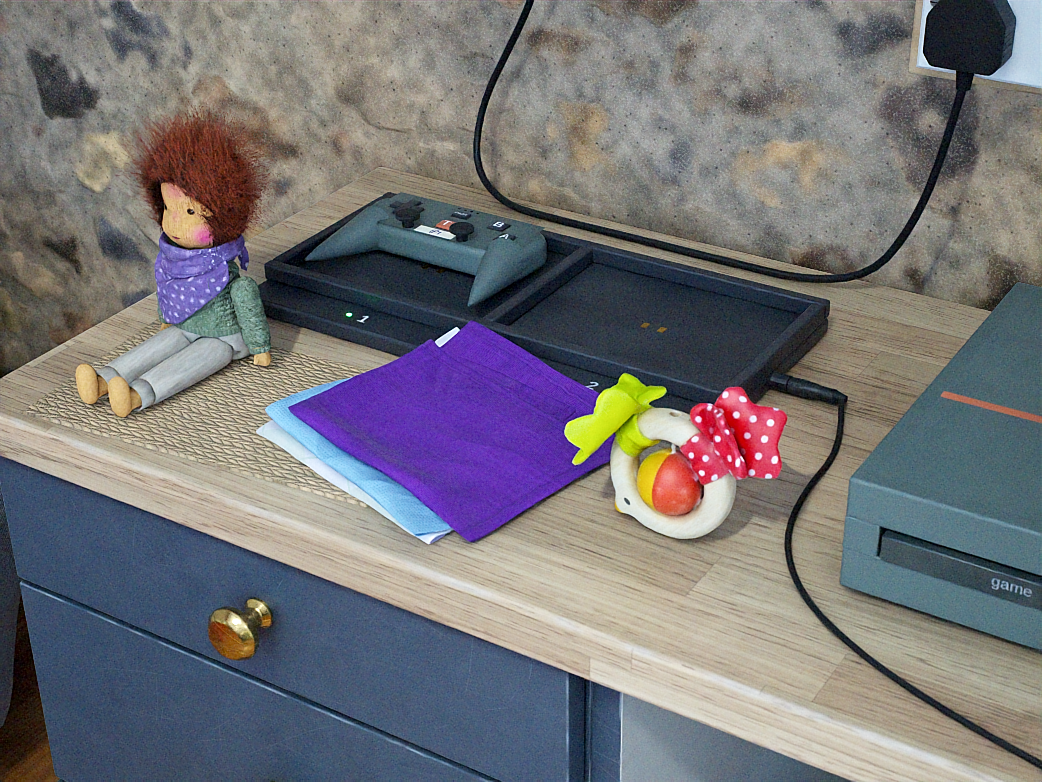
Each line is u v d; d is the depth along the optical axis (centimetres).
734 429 87.8
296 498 95.9
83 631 112.1
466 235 115.7
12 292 177.6
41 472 107.0
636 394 90.9
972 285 119.4
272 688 104.0
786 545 90.8
